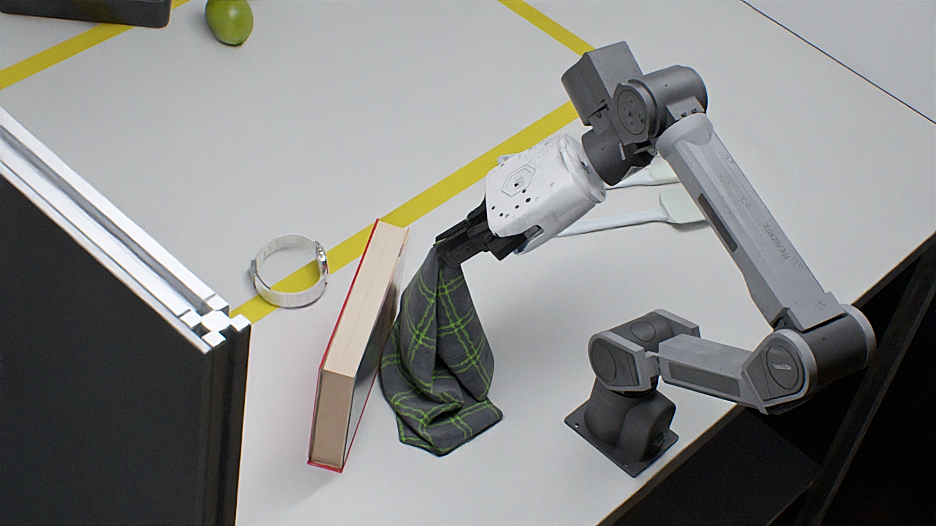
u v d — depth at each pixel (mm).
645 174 2107
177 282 967
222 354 945
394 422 1787
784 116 2244
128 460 1069
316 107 2121
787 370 1468
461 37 2262
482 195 2052
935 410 2925
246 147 2051
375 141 2092
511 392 1840
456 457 1767
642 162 1626
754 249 1495
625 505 1772
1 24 2144
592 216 2055
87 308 1008
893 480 3034
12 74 2081
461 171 2077
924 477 3049
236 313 1862
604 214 2060
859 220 2121
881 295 2891
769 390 1498
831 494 2714
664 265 2013
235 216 1966
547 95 2203
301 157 2053
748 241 1498
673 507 2630
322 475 1726
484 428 1799
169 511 1062
